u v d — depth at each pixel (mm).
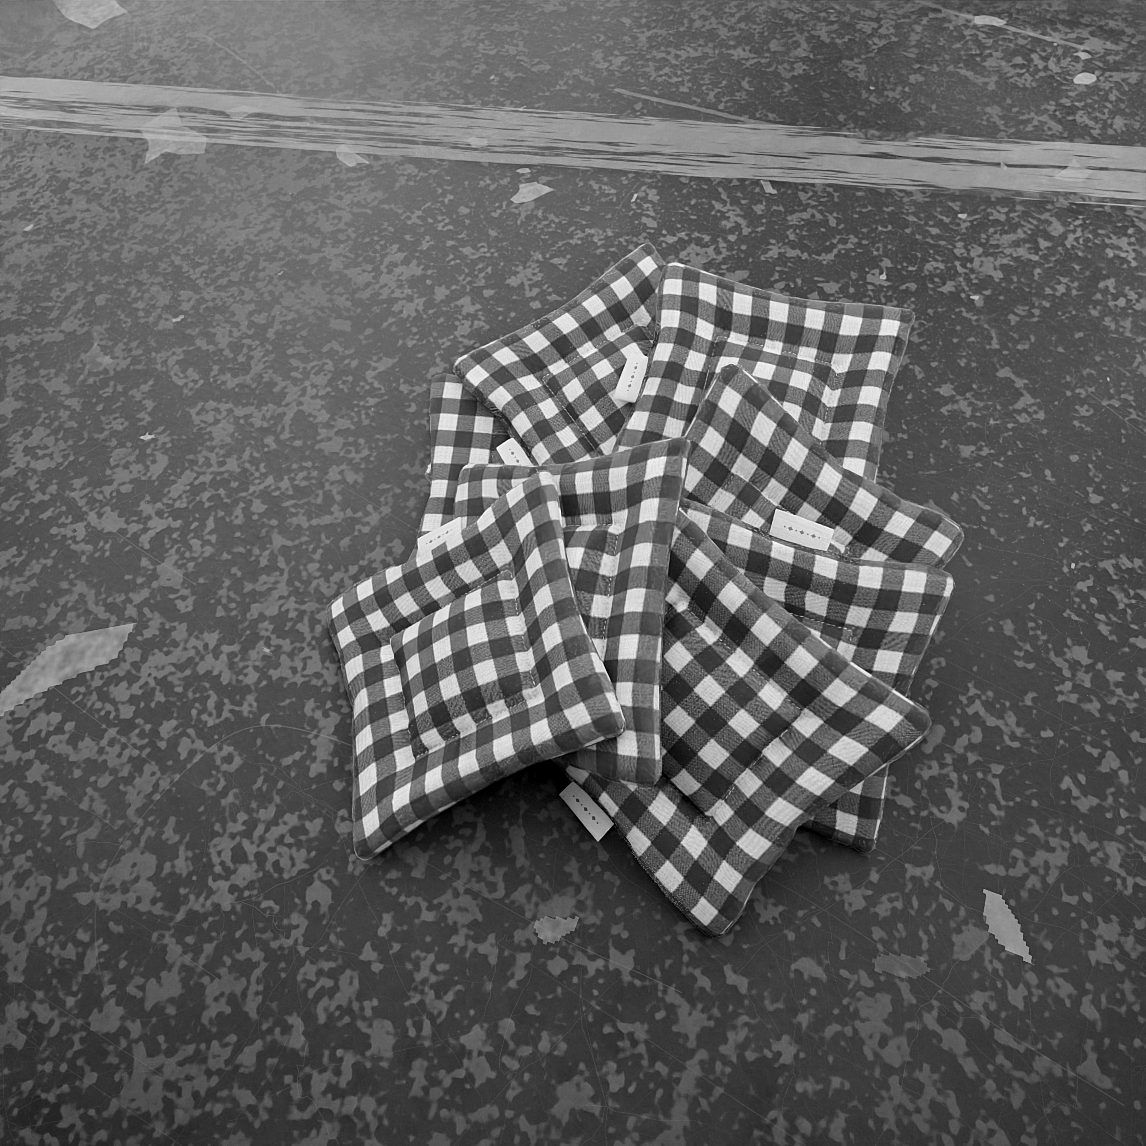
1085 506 484
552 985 381
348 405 532
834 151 625
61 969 390
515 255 587
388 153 639
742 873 376
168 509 502
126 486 510
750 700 378
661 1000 377
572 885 400
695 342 452
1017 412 515
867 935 386
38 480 514
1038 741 424
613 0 719
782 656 374
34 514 503
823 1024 371
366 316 566
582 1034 372
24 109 677
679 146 633
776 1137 353
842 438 435
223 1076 369
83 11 735
